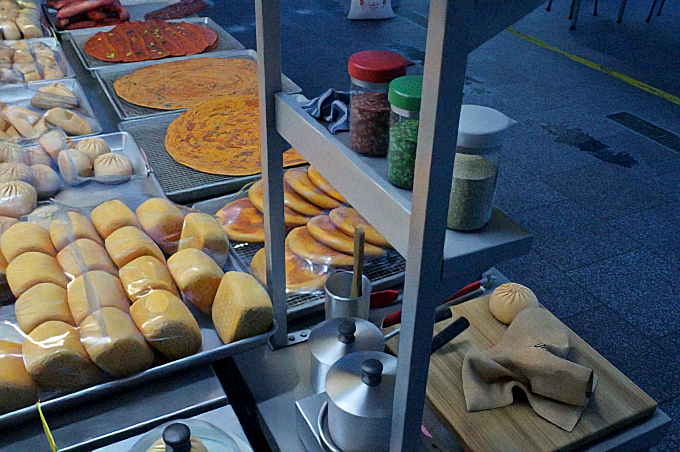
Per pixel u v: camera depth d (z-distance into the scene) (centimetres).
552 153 327.7
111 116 193.2
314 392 107.6
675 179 307.6
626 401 104.3
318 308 123.1
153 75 210.9
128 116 186.5
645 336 216.8
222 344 106.5
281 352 115.1
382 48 458.9
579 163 319.3
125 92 198.9
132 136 175.7
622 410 102.8
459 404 103.1
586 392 105.7
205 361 102.1
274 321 105.8
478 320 119.8
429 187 59.2
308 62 432.0
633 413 102.4
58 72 195.6
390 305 126.3
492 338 115.9
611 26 514.6
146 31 246.3
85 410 95.1
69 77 193.9
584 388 98.0
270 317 103.4
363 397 85.0
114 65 217.5
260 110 94.4
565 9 553.8
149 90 200.2
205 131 177.0
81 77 218.8
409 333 68.6
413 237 63.5
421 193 60.4
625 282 241.0
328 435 91.1
